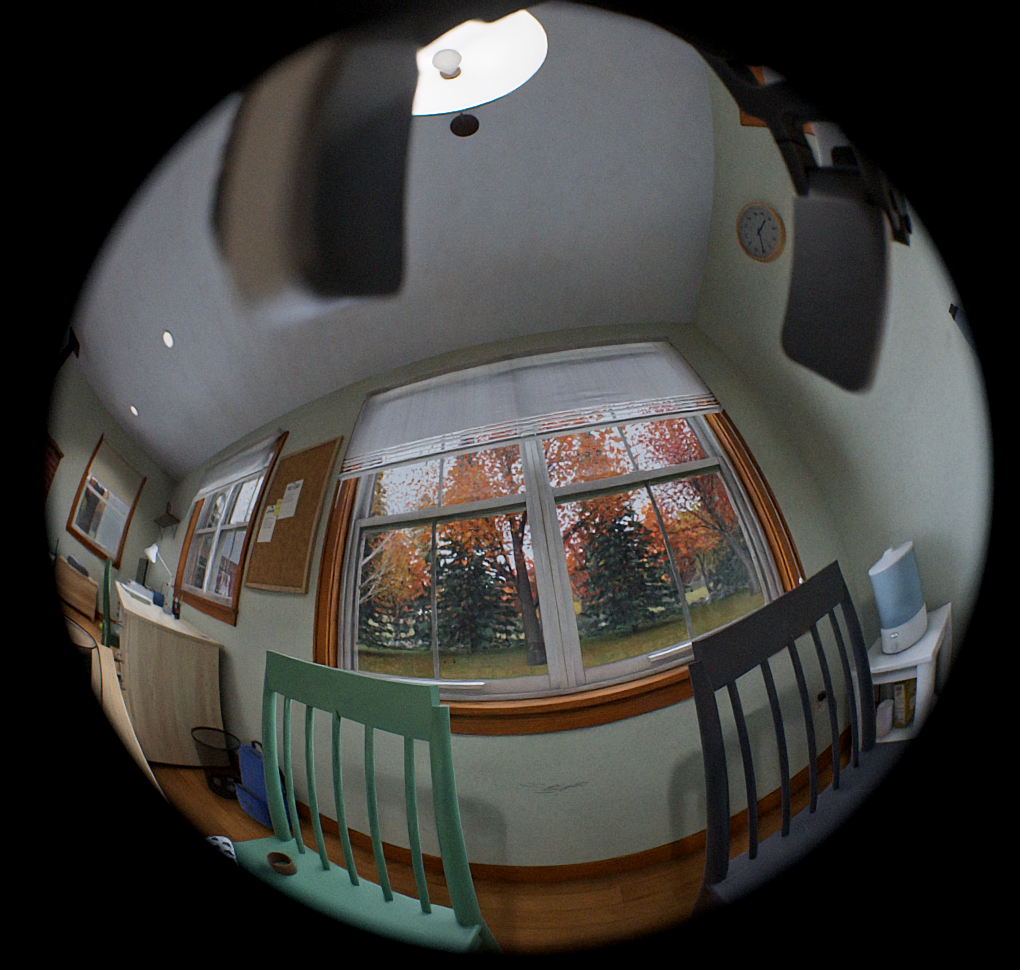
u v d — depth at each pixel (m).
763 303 0.760
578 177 0.720
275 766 0.144
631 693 0.500
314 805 0.112
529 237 0.986
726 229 0.734
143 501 1.114
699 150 0.454
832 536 0.568
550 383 1.109
